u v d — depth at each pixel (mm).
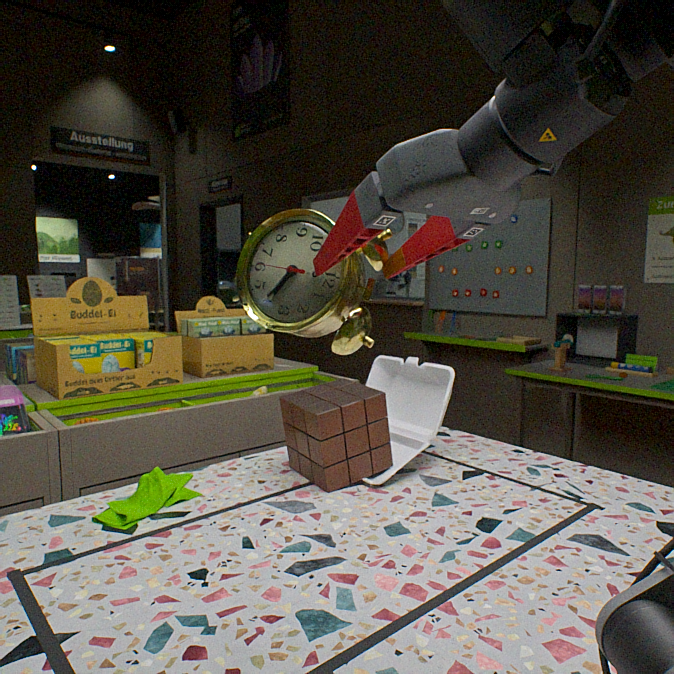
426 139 353
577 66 274
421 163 349
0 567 718
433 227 458
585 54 273
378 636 584
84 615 617
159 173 7387
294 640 577
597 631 388
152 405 1518
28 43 6246
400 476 1048
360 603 642
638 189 3007
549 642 575
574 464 1119
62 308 1577
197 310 1828
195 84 6870
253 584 681
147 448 1299
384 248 485
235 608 632
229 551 762
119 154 6998
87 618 612
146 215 13246
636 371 2707
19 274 6392
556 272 3403
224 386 1663
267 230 508
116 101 6922
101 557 744
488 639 580
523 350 3312
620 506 916
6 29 6097
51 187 11852
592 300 3152
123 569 714
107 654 554
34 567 718
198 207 7043
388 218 380
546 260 3431
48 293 3268
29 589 667
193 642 573
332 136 4935
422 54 4087
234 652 558
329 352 5188
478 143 338
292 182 5449
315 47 5030
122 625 600
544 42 288
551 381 2763
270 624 603
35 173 11631
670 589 378
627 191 3051
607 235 3151
